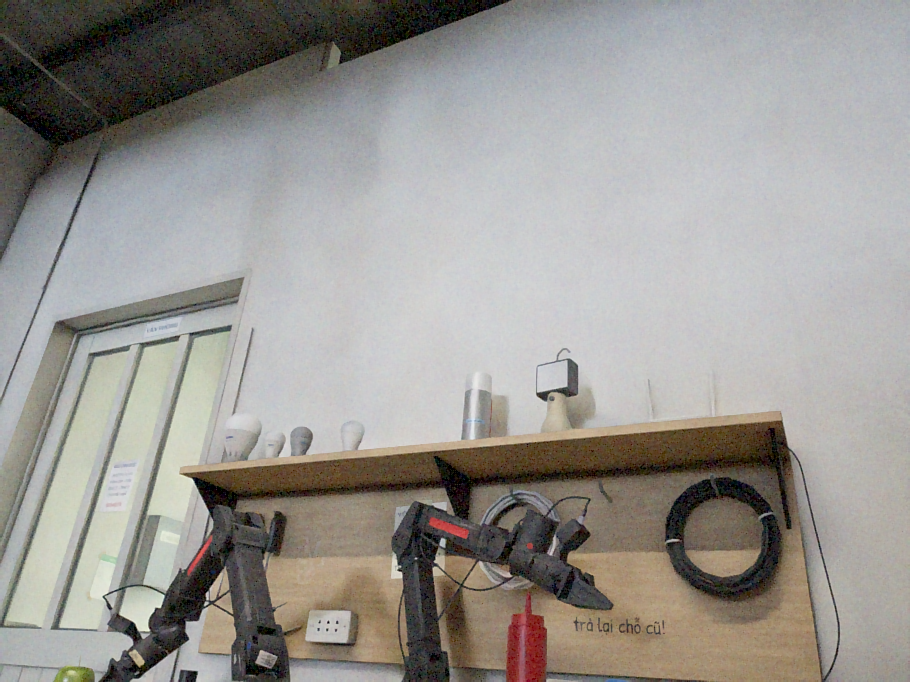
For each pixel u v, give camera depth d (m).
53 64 3.224
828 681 1.228
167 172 2.997
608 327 1.727
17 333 2.960
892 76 1.685
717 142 1.824
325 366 2.092
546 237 1.935
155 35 3.152
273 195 2.583
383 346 2.024
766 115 1.794
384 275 2.150
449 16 2.966
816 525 1.342
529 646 0.961
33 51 3.277
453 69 2.443
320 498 1.864
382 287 2.131
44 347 2.817
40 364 2.783
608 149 1.975
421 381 1.909
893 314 1.448
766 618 1.295
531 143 2.119
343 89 2.685
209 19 3.045
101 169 3.276
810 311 1.525
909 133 1.604
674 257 1.731
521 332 1.834
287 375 2.146
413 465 1.630
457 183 2.185
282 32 3.076
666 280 1.713
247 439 1.916
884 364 1.414
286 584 1.793
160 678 1.859
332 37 3.079
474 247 2.036
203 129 3.021
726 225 1.707
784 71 1.828
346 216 2.350
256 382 2.193
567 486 1.576
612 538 1.482
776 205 1.672
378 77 2.619
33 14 3.090
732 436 1.322
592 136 2.023
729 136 1.816
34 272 3.127
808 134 1.717
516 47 2.346
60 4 3.033
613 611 1.418
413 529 1.488
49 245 3.176
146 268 2.746
